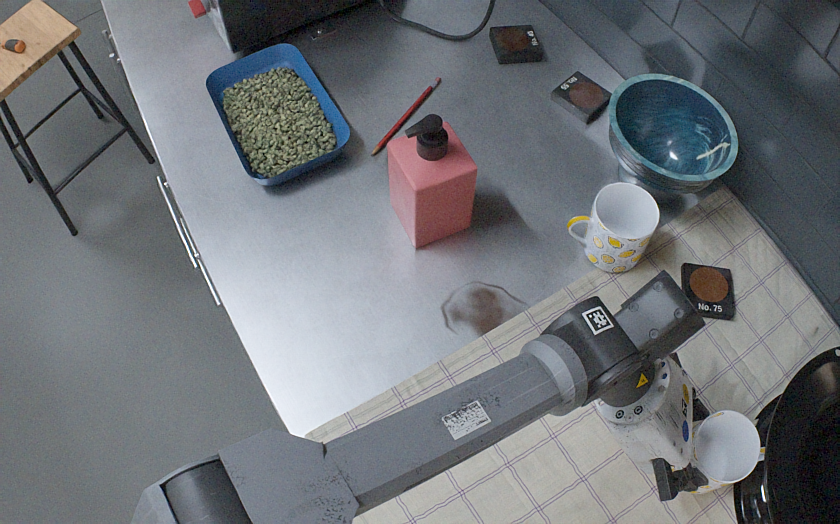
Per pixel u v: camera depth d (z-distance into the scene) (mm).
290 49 941
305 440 337
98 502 1444
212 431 1562
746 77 724
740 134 784
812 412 598
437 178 698
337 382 714
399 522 635
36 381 1604
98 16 2405
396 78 945
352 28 1003
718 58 753
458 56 970
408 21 999
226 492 315
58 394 1589
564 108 914
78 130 2072
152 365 1647
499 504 645
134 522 321
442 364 725
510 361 409
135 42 1002
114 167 1984
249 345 734
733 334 741
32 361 1634
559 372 399
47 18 1485
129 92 1194
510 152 876
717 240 809
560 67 963
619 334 424
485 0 1043
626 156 753
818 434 595
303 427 687
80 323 1702
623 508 639
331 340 739
